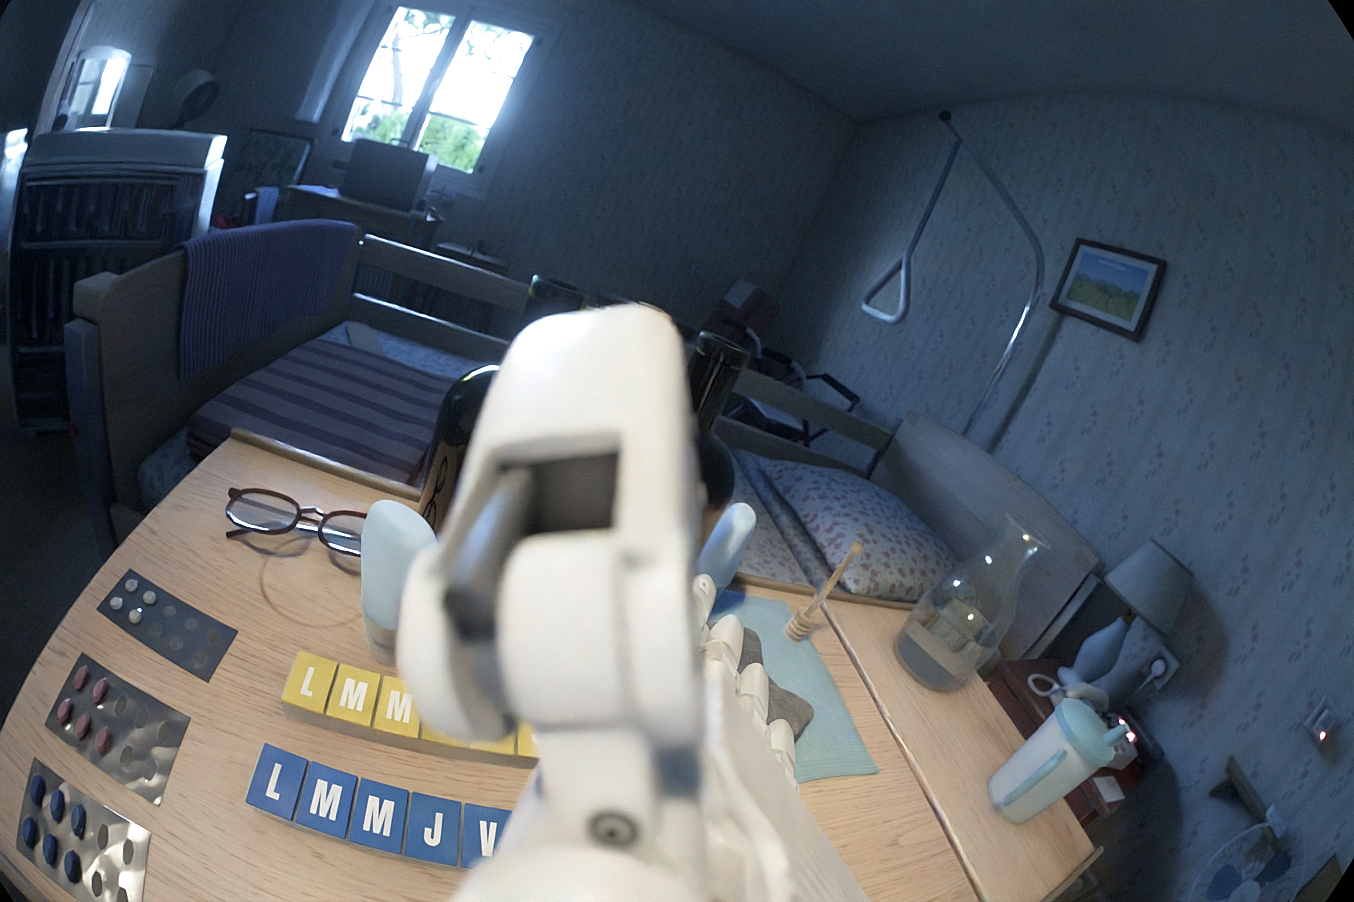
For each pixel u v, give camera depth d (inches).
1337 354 11.54
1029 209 54.99
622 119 101.07
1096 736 9.43
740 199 115.15
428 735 7.38
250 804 4.28
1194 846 13.19
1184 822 15.92
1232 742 15.55
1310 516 14.45
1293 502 16.72
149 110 48.53
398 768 7.12
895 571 39.63
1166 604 24.77
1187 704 22.21
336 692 7.08
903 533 44.48
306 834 4.92
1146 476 34.35
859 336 90.48
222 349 23.77
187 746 4.64
